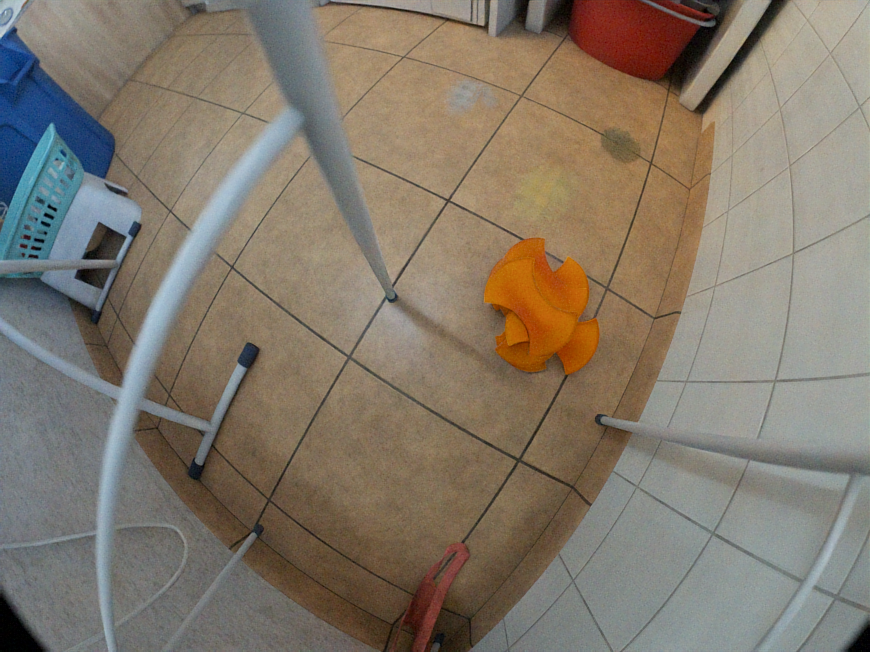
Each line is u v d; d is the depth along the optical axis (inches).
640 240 20.87
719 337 11.84
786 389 6.48
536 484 17.58
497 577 16.05
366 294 20.97
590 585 9.71
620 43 21.92
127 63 32.11
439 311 20.46
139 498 11.98
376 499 17.83
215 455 18.71
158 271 22.64
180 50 33.55
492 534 16.92
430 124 24.01
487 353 19.70
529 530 16.82
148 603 5.42
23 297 12.25
